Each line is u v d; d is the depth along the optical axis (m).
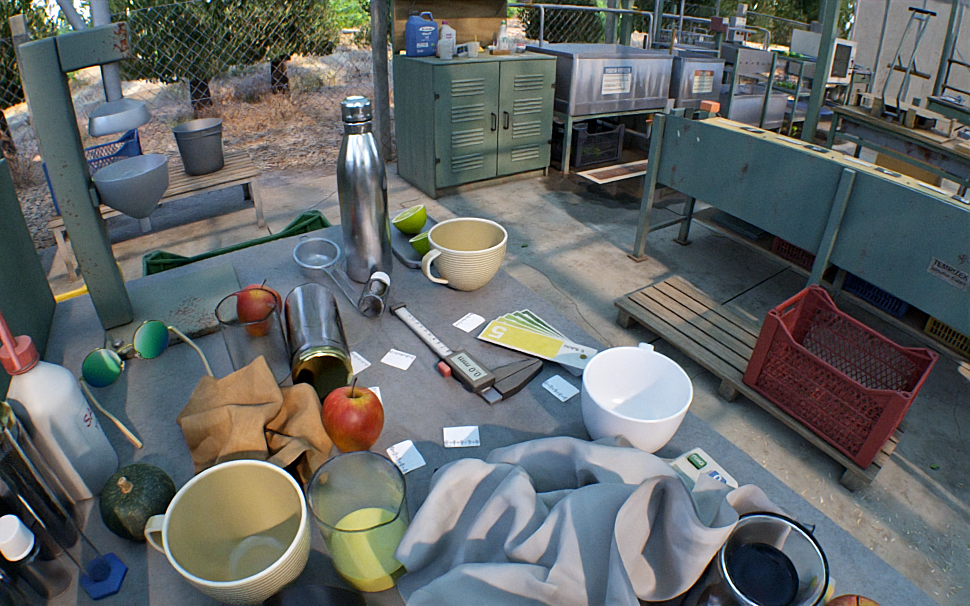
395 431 0.510
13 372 0.331
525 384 0.570
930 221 1.383
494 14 3.453
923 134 2.637
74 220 0.521
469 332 0.657
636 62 3.618
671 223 2.676
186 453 0.462
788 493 0.434
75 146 0.488
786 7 10.230
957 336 1.730
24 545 0.280
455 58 3.001
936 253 1.389
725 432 1.604
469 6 3.322
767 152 1.873
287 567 0.305
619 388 0.532
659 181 2.406
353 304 0.695
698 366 1.903
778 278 2.507
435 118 2.970
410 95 3.150
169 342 0.602
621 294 2.343
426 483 0.455
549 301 2.281
